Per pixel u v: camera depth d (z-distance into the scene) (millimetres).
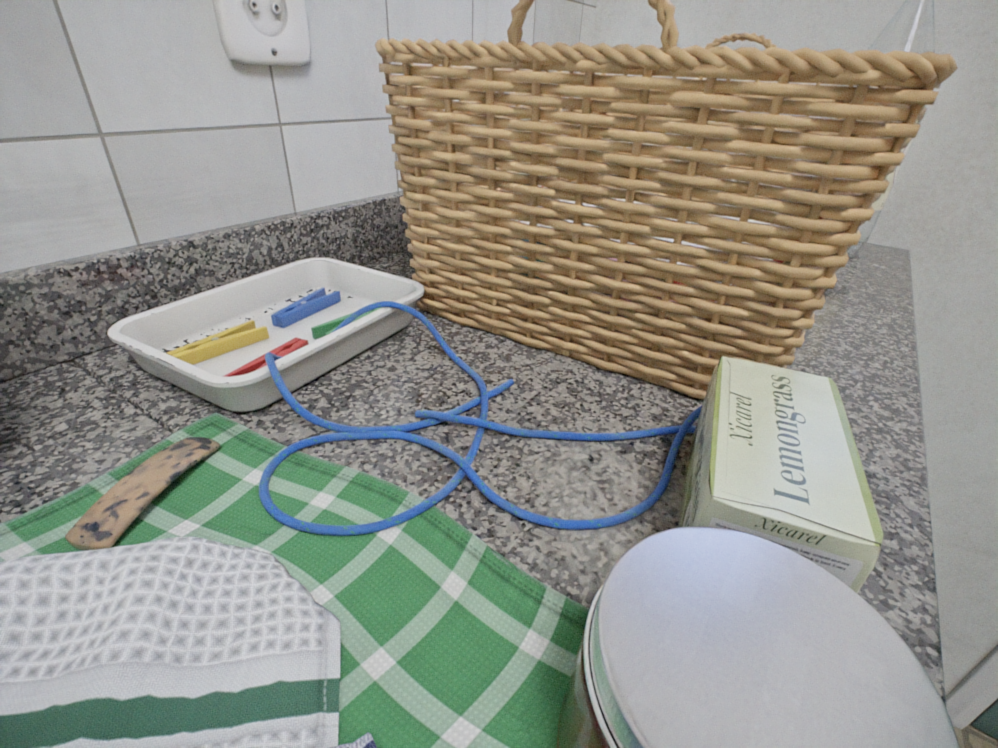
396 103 380
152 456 283
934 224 732
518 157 353
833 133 624
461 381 385
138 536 248
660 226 324
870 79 236
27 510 260
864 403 383
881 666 134
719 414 236
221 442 310
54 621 186
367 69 534
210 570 209
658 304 351
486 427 326
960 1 630
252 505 268
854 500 191
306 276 498
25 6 317
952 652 981
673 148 296
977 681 963
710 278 327
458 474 289
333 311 472
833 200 269
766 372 271
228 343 395
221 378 310
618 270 353
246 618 202
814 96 251
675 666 130
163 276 419
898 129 249
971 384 787
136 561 199
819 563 183
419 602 224
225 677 183
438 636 211
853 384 407
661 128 296
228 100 432
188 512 262
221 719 171
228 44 411
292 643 195
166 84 392
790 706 123
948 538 899
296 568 236
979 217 703
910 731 121
